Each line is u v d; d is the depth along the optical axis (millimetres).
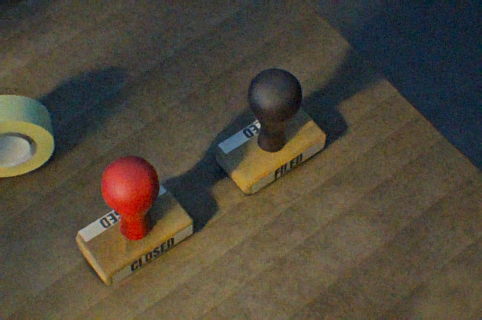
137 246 636
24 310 632
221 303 636
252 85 634
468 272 651
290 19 753
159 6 757
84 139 696
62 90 717
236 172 667
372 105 715
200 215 668
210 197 675
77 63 729
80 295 637
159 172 684
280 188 680
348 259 654
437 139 702
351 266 651
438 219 670
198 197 675
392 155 695
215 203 673
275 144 668
